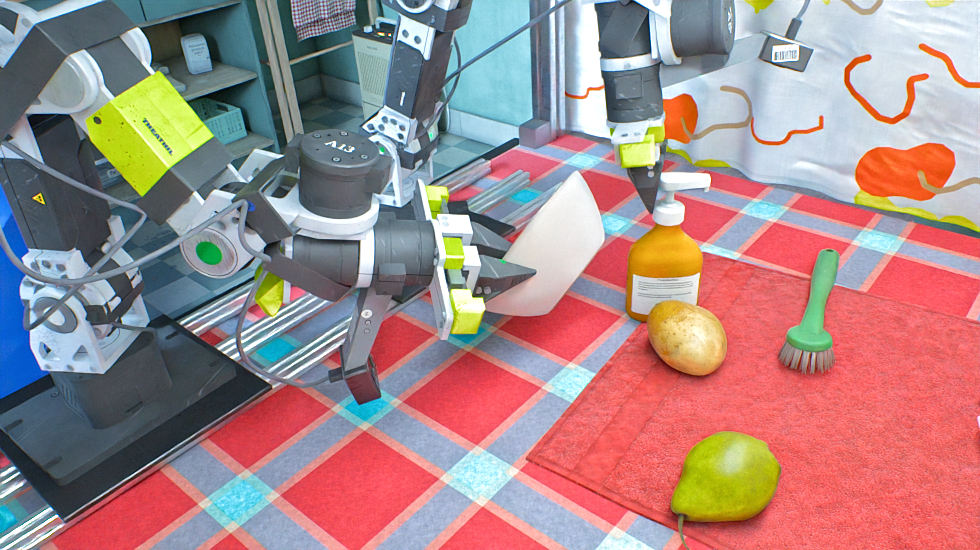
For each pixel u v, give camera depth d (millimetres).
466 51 3225
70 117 588
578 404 721
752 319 816
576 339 811
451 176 1124
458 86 3354
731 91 1081
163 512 645
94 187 622
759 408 702
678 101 1149
